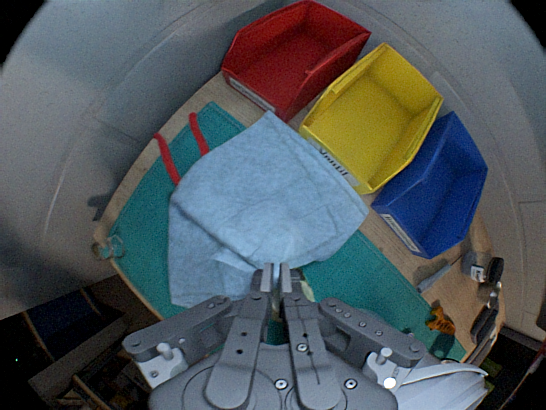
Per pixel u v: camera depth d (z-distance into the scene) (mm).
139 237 213
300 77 223
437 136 165
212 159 203
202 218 166
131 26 88
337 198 217
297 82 222
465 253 225
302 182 211
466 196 178
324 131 221
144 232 213
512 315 186
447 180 224
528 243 117
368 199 223
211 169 200
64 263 185
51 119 77
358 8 143
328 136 221
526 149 78
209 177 195
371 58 157
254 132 212
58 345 337
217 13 152
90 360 497
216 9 144
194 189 182
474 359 196
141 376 758
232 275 180
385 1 107
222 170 205
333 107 222
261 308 83
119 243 201
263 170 213
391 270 219
